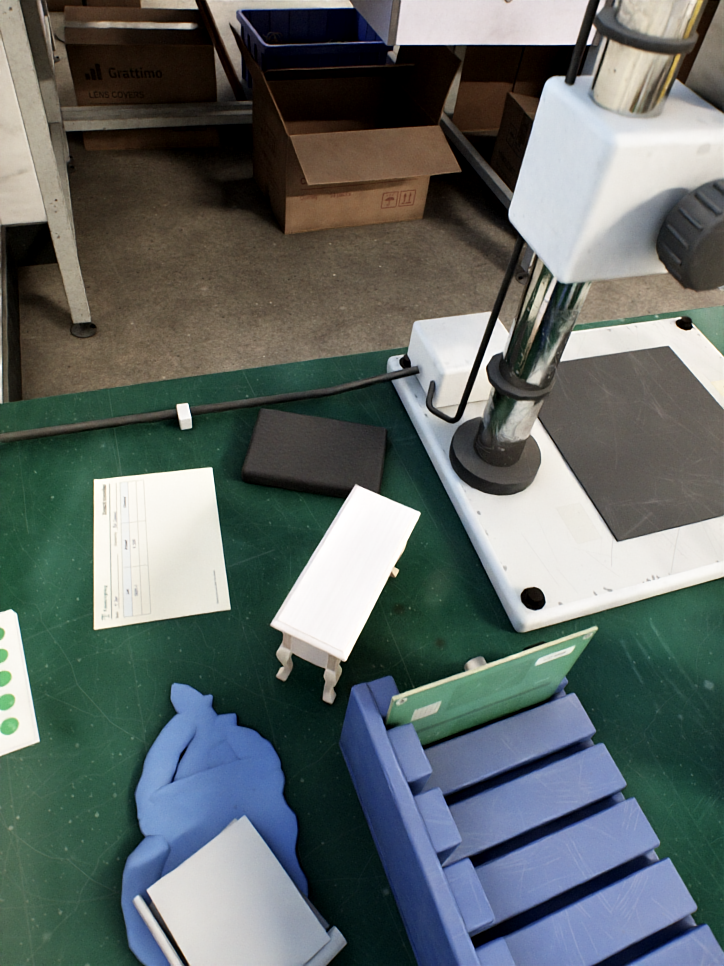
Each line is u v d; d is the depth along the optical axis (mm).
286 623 325
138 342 1656
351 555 352
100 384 1556
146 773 332
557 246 318
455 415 454
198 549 419
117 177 2116
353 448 467
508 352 393
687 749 372
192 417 486
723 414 522
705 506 461
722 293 2067
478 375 479
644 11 258
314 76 2005
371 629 398
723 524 455
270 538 430
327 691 362
